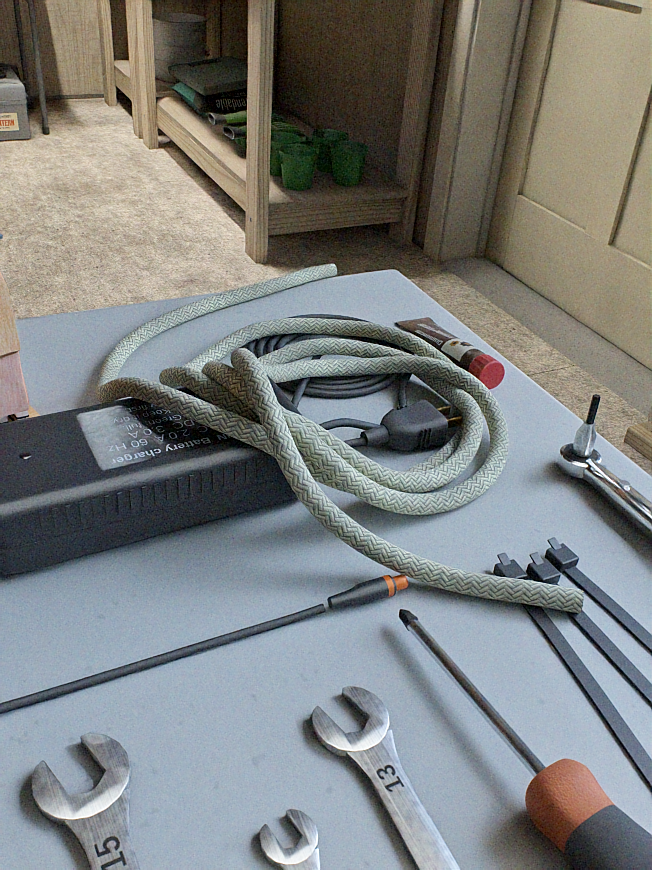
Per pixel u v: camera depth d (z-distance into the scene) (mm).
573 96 2173
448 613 399
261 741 335
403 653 377
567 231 2271
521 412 552
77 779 316
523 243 2450
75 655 364
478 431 495
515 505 471
